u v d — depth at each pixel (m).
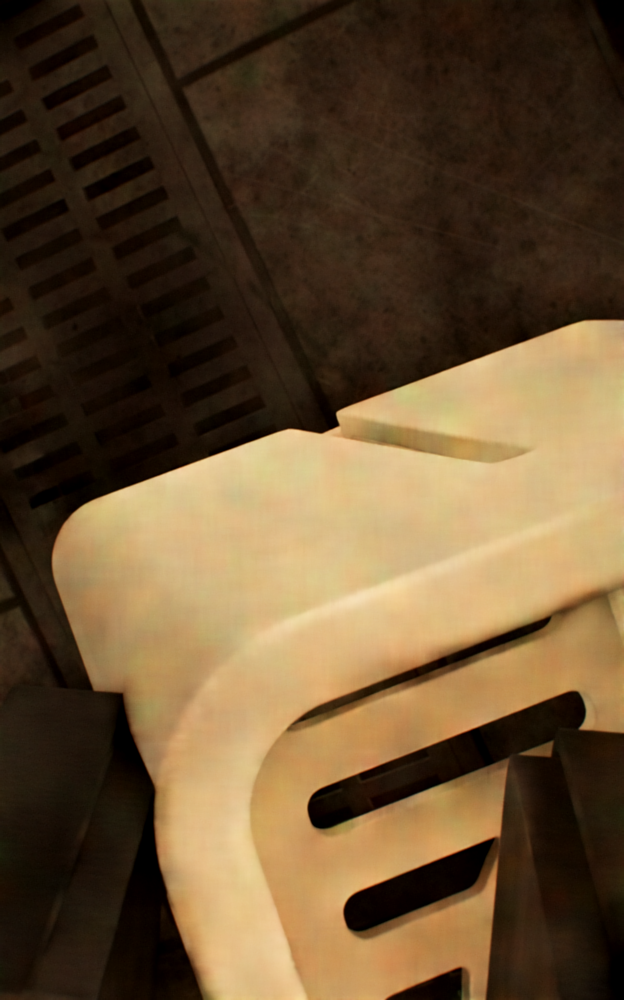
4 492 1.404
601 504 0.090
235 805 0.088
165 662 0.105
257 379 1.339
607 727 0.178
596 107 1.245
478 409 0.150
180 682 0.099
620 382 0.141
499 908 0.116
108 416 1.373
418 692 0.175
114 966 0.091
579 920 0.095
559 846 0.103
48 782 0.102
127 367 1.362
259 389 1.340
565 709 1.326
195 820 0.088
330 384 1.325
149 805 0.105
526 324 1.283
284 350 1.329
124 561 0.137
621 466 0.108
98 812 0.103
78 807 0.099
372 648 0.089
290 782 0.174
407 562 0.101
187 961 1.437
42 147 1.347
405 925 0.176
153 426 1.365
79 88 1.403
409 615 0.089
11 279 1.372
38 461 1.456
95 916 0.091
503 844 0.117
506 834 0.115
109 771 0.108
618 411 0.130
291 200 1.308
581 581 0.090
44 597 1.411
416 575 0.089
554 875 0.099
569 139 1.253
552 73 1.248
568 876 0.099
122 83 1.324
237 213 1.321
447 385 0.166
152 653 0.109
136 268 1.346
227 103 1.307
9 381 1.460
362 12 1.272
